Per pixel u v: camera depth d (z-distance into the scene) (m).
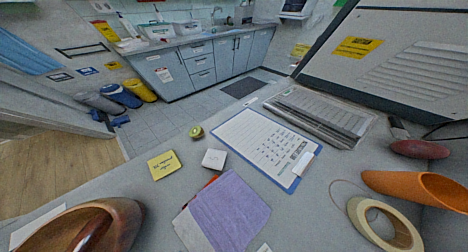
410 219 0.208
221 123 0.368
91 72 1.162
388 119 0.371
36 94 0.847
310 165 0.268
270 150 0.299
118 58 1.206
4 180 0.981
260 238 0.194
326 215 0.213
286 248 0.186
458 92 0.265
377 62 0.317
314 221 0.208
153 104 1.648
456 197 0.177
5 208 0.851
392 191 0.207
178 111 1.545
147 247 0.188
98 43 1.030
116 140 1.243
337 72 0.395
